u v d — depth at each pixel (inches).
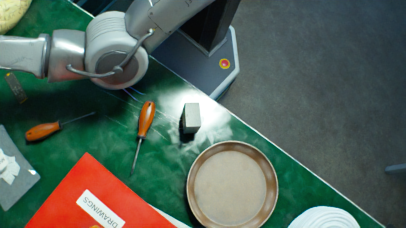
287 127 57.25
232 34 49.33
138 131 21.03
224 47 48.34
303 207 21.32
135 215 18.46
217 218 19.99
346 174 56.56
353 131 59.52
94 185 18.56
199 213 19.61
